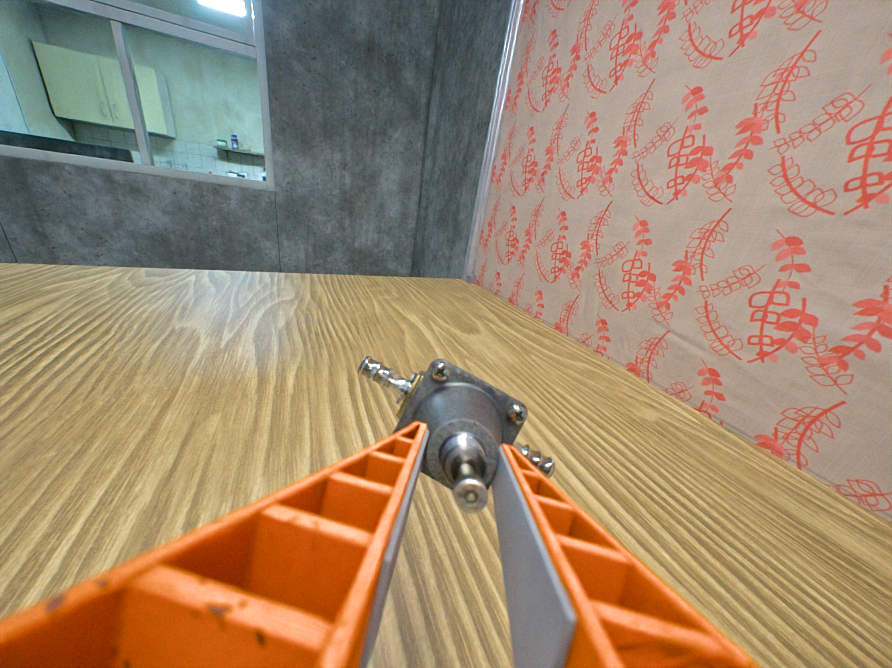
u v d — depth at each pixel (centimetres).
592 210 65.4
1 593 18.6
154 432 31.1
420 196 203.0
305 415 36.3
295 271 197.1
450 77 156.8
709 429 44.7
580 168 67.8
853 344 34.9
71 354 41.2
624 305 59.7
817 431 37.6
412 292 89.8
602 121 62.5
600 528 5.3
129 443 29.6
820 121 36.5
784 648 21.3
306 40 152.6
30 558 20.3
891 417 32.8
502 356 58.1
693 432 43.5
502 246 95.3
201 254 175.2
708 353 47.5
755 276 42.2
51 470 26.1
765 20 40.4
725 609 23.0
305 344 52.3
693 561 26.1
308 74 158.3
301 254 194.0
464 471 6.9
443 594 21.5
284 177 173.6
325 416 36.6
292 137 167.1
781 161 39.5
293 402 38.2
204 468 28.1
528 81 81.9
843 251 35.3
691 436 42.6
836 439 36.2
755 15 41.3
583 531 5.5
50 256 153.0
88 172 145.3
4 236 144.4
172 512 24.2
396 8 159.5
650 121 54.0
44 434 29.2
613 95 60.1
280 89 156.9
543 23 76.3
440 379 10.4
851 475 35.3
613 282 61.6
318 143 172.4
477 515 27.4
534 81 79.9
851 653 21.5
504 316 80.5
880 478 33.5
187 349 46.1
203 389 38.2
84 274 68.7
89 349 42.8
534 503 5.6
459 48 147.0
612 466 35.2
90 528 22.4
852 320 34.9
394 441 7.3
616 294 61.1
